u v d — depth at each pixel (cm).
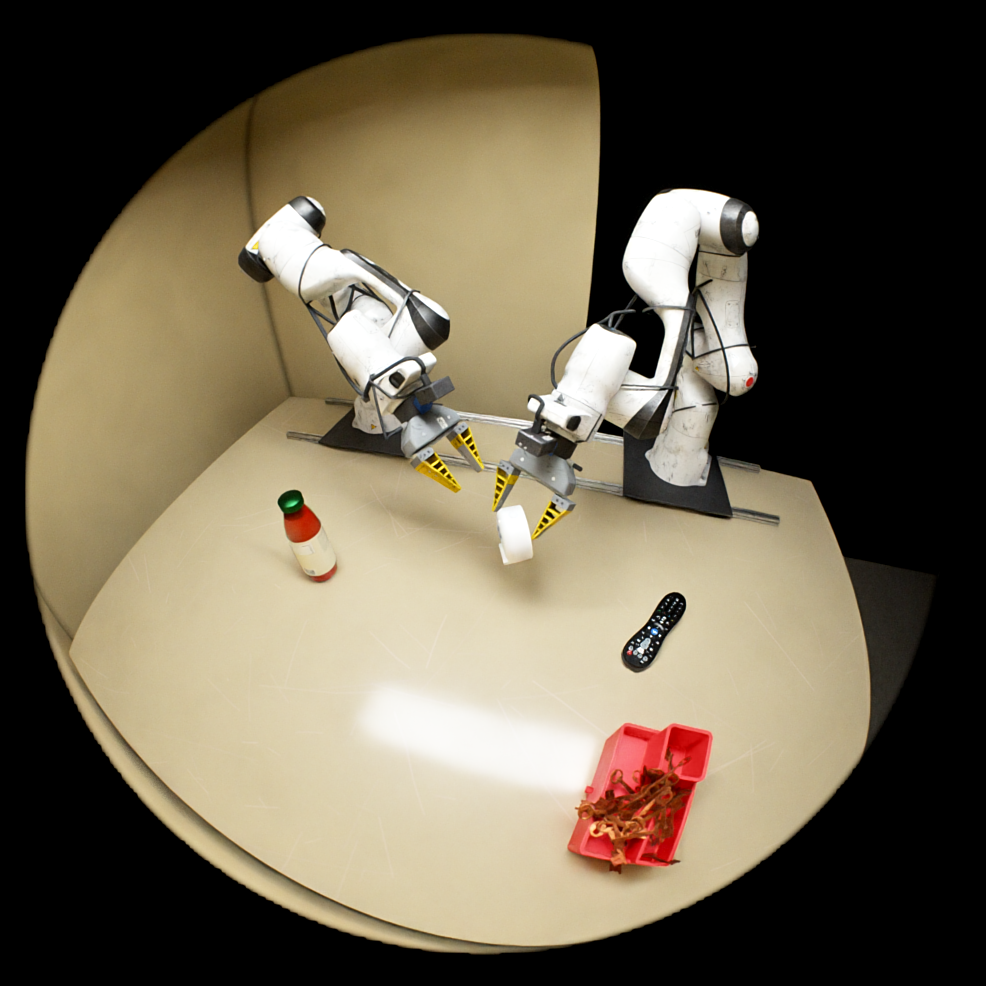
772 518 84.9
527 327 146.9
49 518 72.4
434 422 60.4
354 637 66.9
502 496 63.7
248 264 61.7
